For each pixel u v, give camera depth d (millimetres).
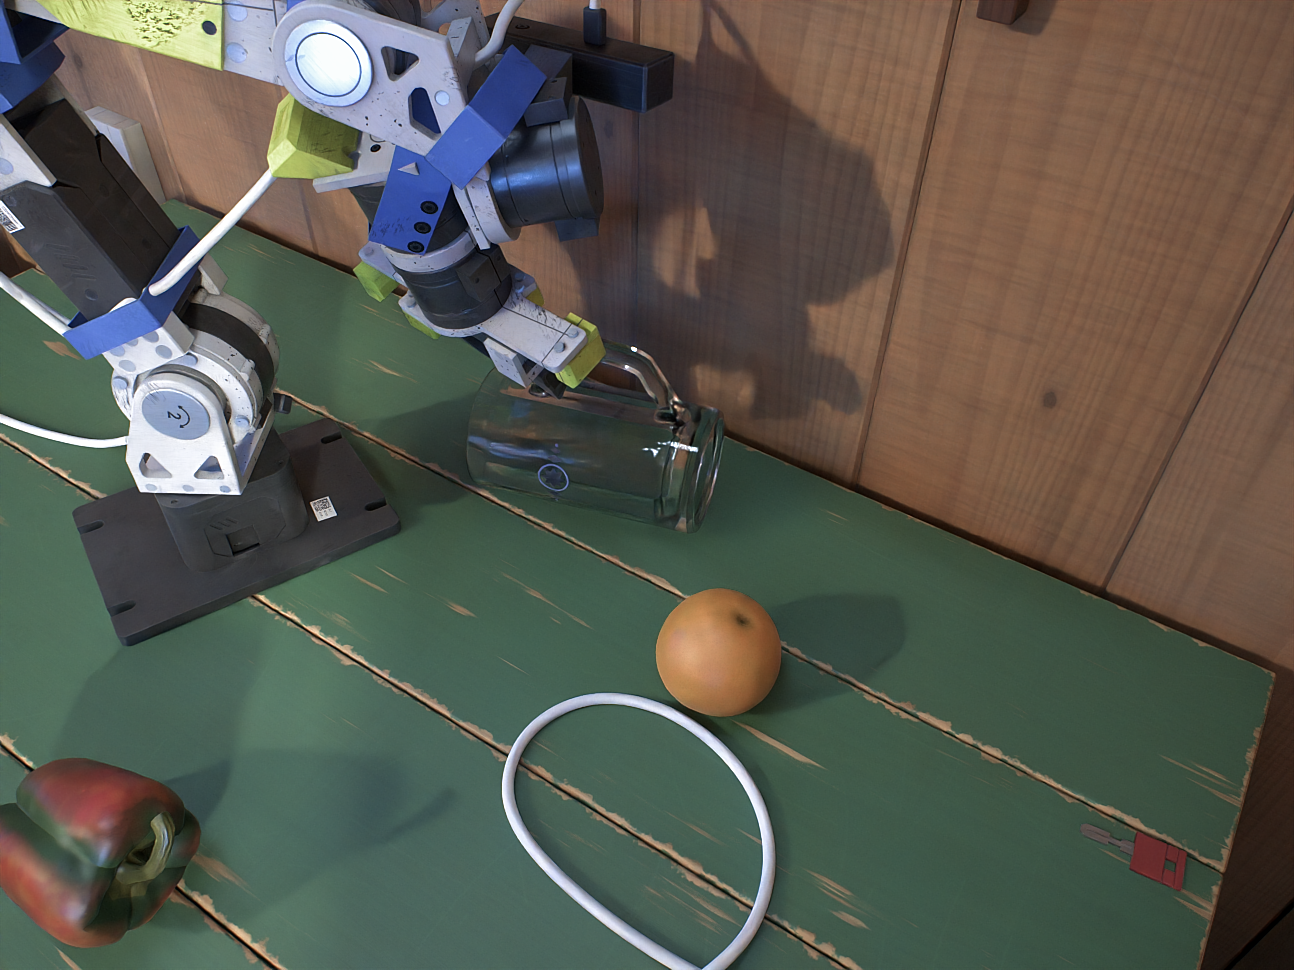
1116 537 656
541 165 485
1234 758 579
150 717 587
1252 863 754
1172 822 551
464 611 646
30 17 474
